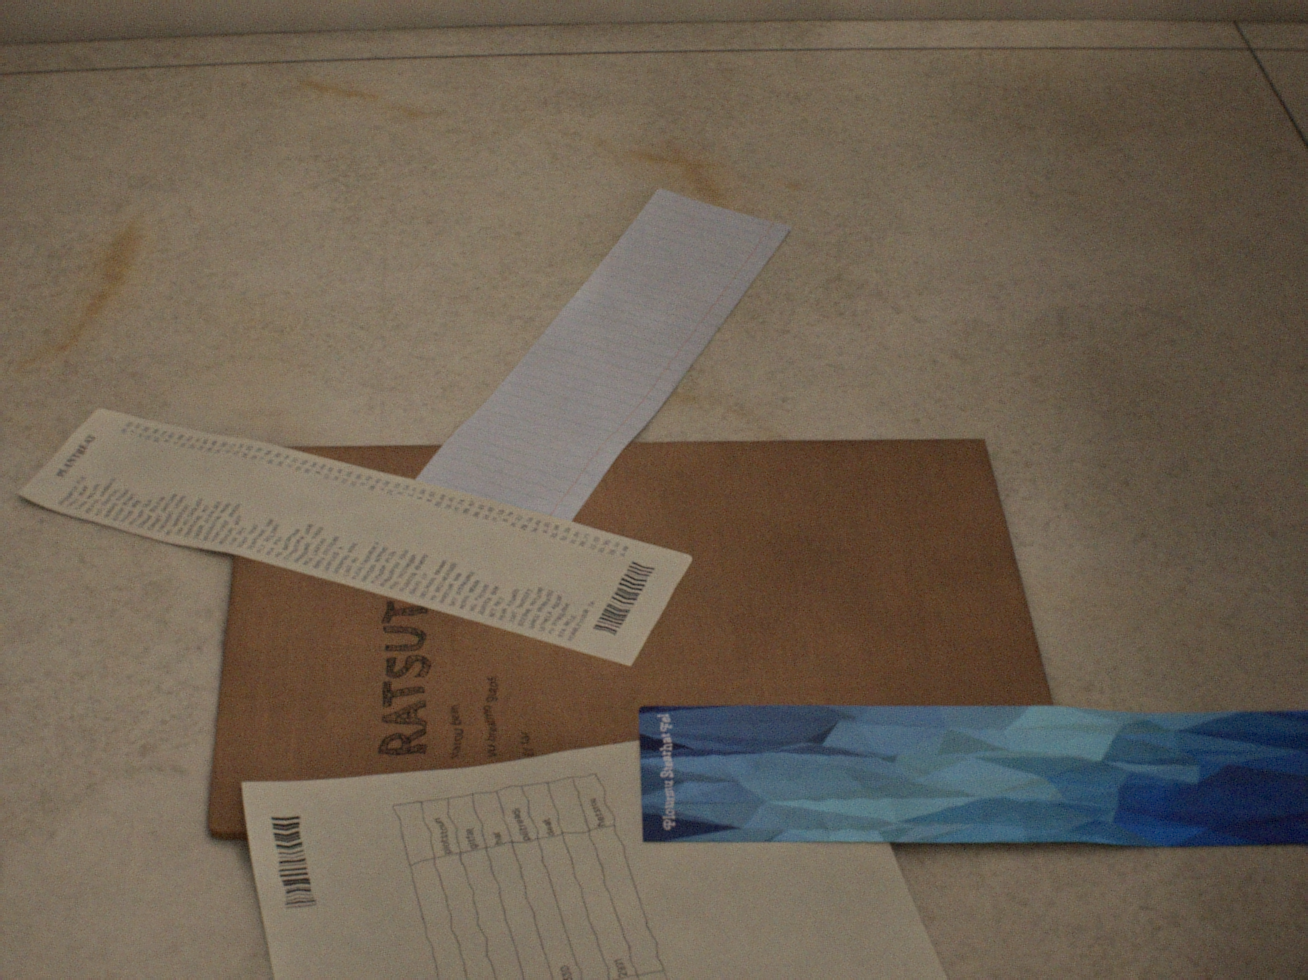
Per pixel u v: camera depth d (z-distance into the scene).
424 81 1.227
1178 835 0.840
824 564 0.942
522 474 0.979
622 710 0.877
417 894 0.810
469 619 0.912
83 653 0.897
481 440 0.995
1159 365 1.056
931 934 0.804
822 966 0.792
